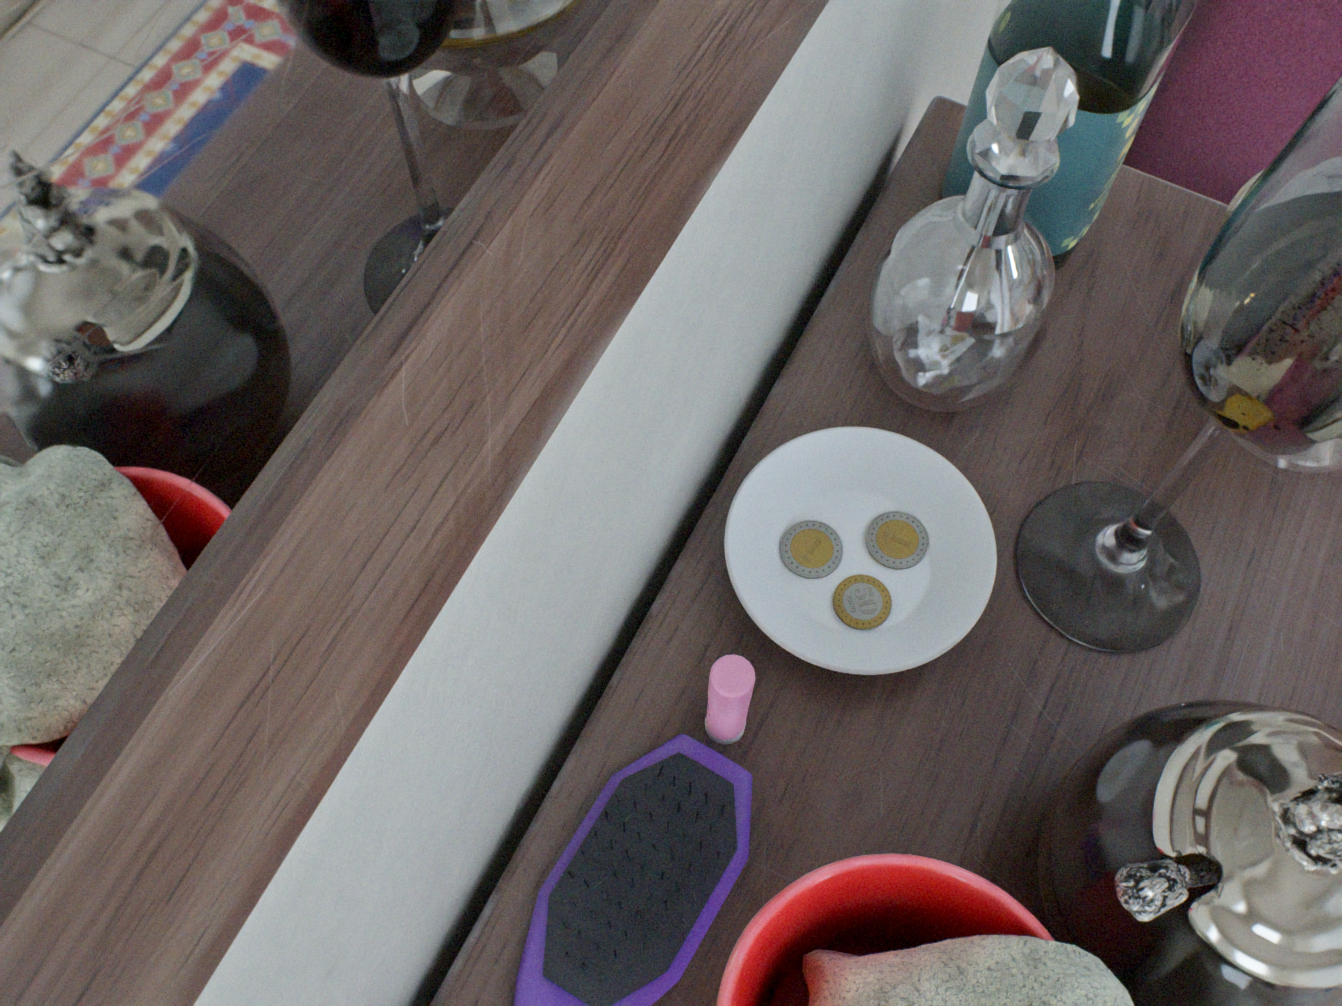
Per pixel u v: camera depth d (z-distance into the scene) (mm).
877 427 543
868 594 498
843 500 518
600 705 488
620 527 445
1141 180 606
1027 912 361
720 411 523
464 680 348
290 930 302
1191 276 581
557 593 403
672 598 507
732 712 440
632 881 429
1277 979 339
